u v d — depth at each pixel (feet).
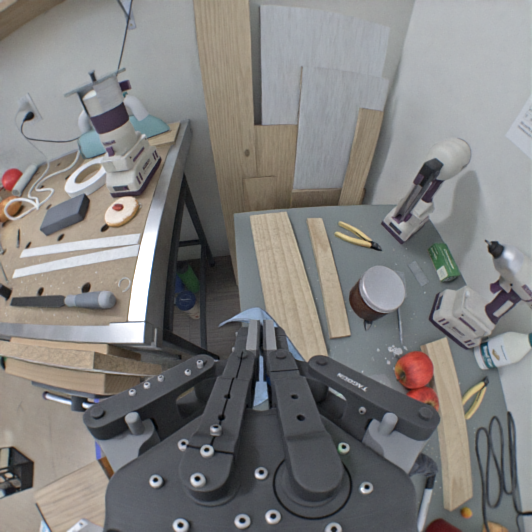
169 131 1.667
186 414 0.244
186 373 0.249
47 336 0.750
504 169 0.824
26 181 1.509
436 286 1.311
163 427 0.207
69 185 1.299
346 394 0.221
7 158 1.522
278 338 0.379
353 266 1.417
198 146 2.270
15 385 2.552
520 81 0.464
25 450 1.832
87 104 0.755
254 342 0.344
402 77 1.494
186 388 0.237
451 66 0.910
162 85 1.574
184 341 1.810
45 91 1.161
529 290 0.530
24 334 0.736
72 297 0.804
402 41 1.228
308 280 1.365
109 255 1.005
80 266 0.972
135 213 1.155
